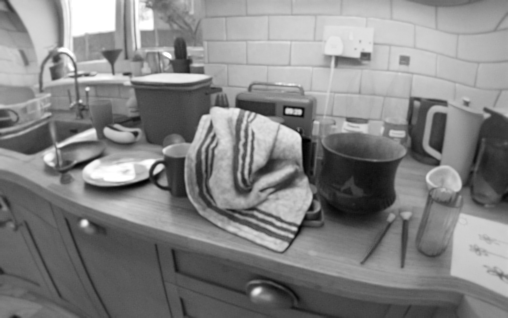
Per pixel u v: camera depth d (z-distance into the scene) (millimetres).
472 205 536
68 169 632
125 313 784
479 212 506
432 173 617
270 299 478
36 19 1345
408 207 538
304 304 496
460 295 328
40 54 1387
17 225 883
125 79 1141
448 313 354
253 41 926
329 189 504
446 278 354
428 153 730
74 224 692
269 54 920
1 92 1126
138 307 726
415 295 355
